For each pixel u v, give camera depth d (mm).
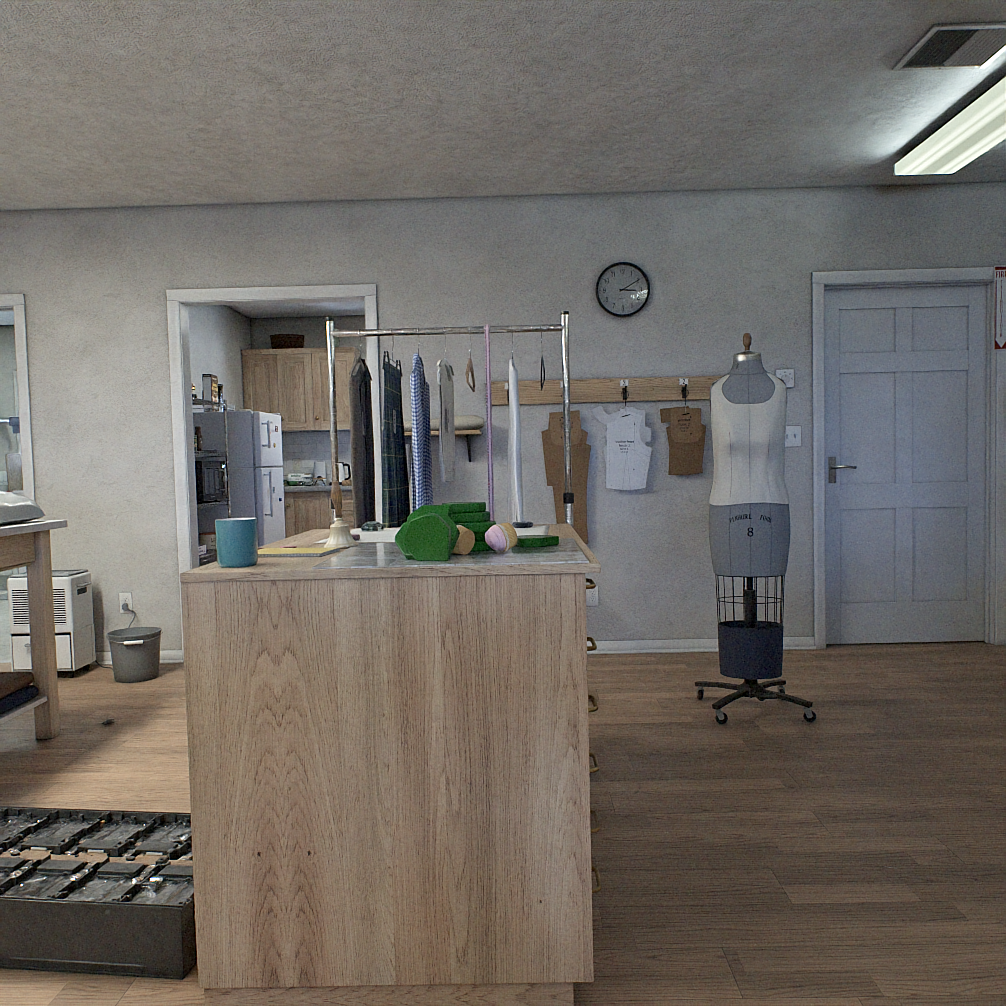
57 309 5042
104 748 3578
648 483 5052
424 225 4991
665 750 3385
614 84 3523
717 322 4999
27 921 1991
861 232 4962
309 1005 1782
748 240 4972
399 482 3083
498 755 1746
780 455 3712
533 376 5028
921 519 5134
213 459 6701
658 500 5056
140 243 5017
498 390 5016
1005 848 2484
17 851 2281
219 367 7884
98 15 2892
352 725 1747
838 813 2753
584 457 5008
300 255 5009
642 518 5063
